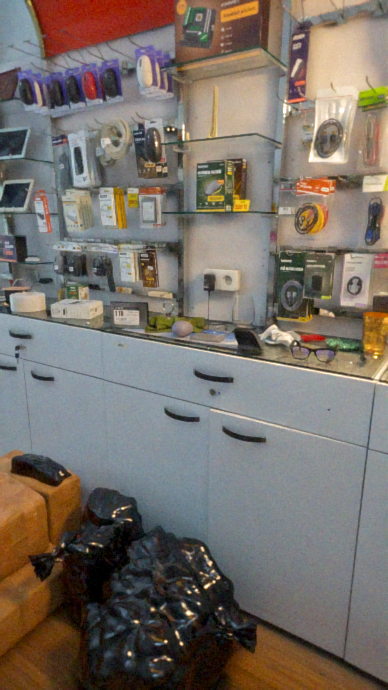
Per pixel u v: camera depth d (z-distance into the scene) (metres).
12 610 1.483
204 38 1.549
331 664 1.463
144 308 1.672
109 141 1.847
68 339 1.818
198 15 1.543
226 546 1.580
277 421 1.371
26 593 1.536
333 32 1.434
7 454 2.067
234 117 1.668
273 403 1.365
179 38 1.597
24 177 2.352
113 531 1.613
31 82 1.920
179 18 1.581
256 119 1.625
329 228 1.573
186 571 1.387
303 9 1.437
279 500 1.423
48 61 2.072
